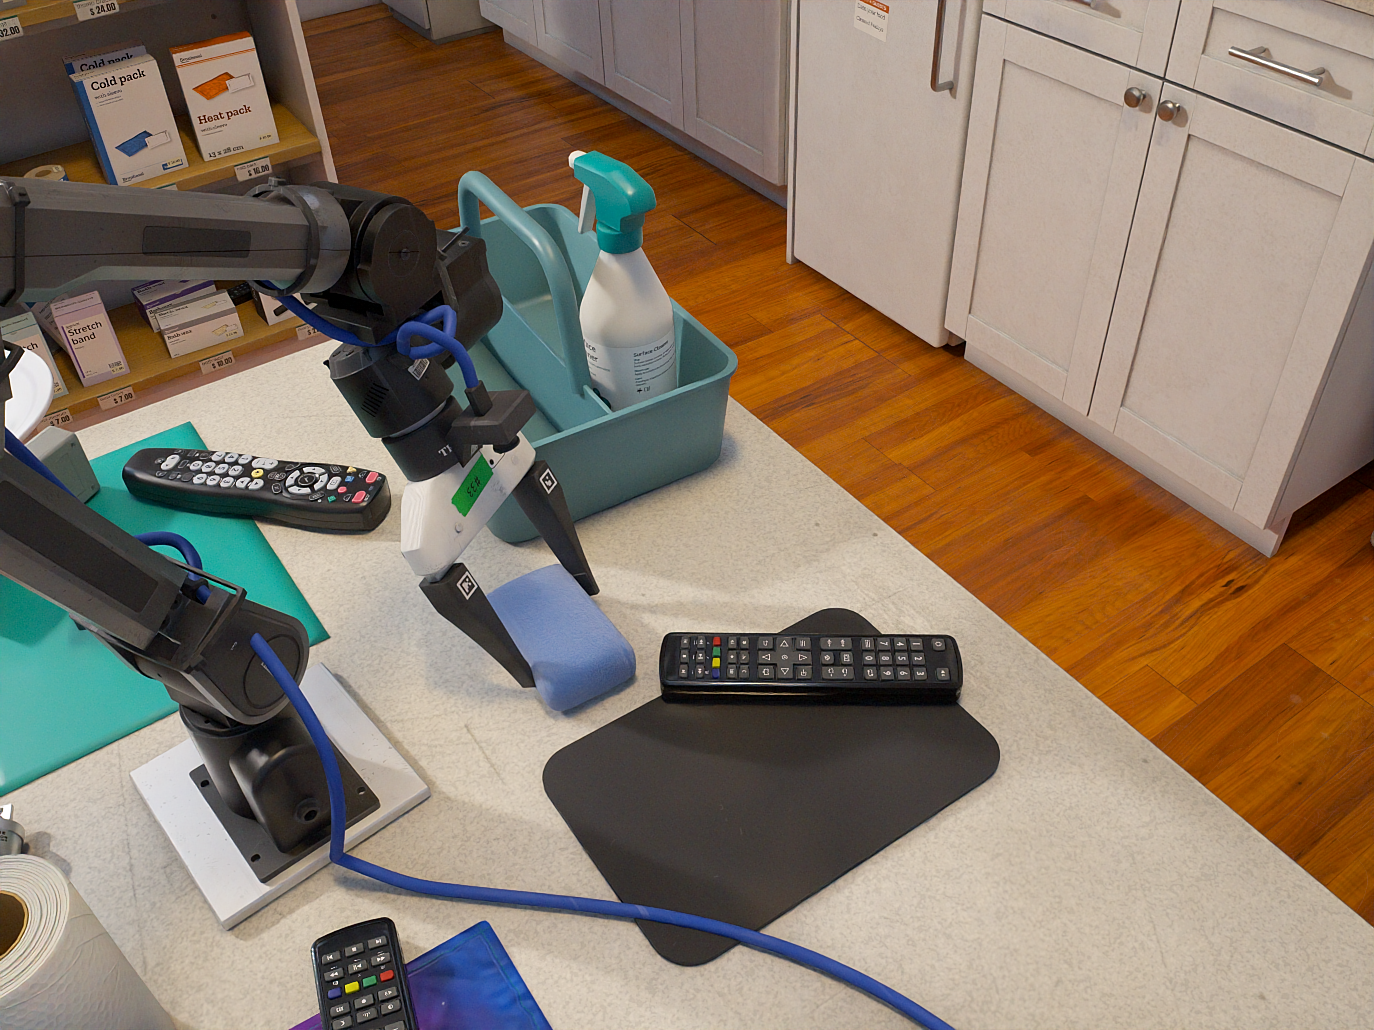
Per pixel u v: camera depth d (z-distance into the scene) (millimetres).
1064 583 1848
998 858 658
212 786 696
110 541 510
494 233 1071
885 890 646
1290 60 1447
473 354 1061
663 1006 600
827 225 2439
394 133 3283
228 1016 601
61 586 495
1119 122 1711
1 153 2025
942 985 603
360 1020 576
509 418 660
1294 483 1740
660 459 890
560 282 830
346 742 724
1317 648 1724
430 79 3591
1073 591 1834
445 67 3665
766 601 819
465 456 694
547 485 772
